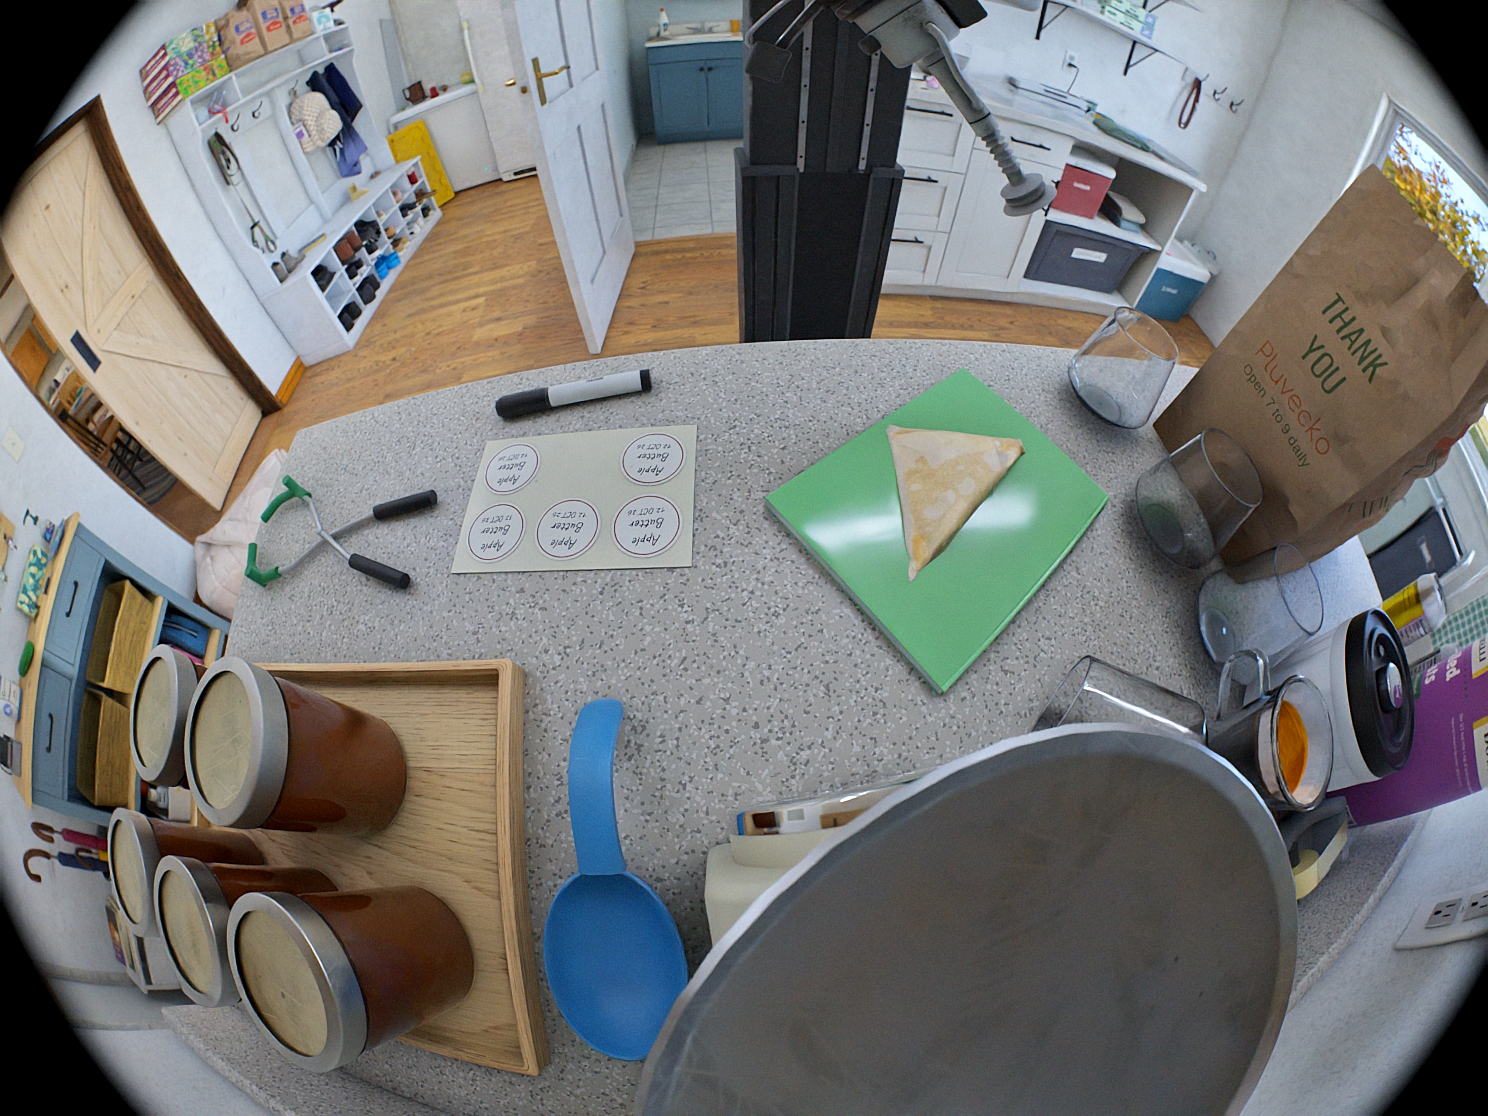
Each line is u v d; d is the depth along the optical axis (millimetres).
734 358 409
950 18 166
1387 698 137
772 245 760
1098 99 1311
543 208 2403
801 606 308
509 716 253
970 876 85
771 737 272
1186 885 78
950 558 313
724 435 369
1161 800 87
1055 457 355
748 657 293
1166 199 1384
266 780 131
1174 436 365
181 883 92
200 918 87
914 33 173
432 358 1764
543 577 315
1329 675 181
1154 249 1580
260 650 279
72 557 420
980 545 318
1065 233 1592
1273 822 72
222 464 1423
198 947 78
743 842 152
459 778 245
